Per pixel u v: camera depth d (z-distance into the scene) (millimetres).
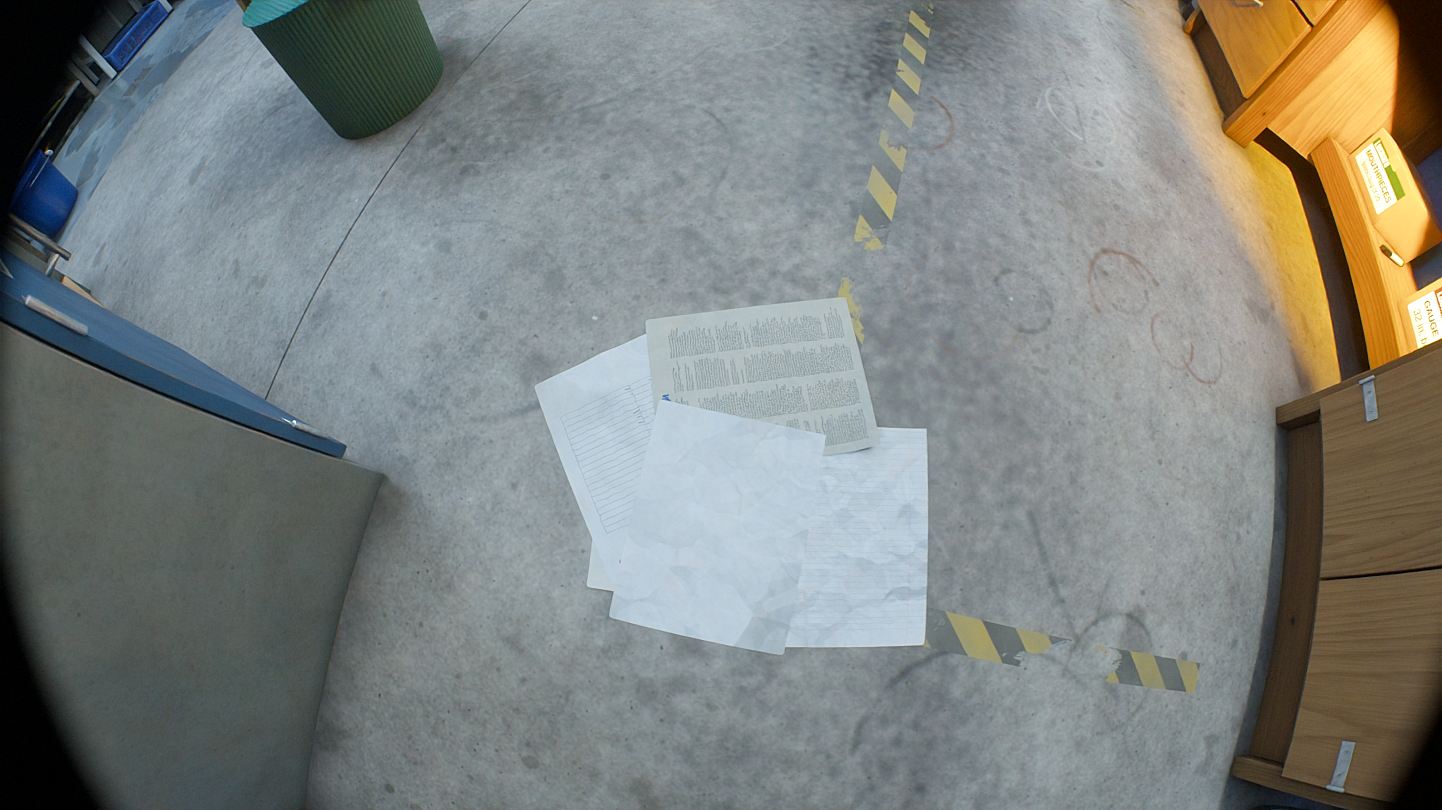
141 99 926
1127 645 597
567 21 890
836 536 633
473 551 610
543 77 837
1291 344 757
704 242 739
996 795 540
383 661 560
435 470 635
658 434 657
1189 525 647
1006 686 583
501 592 598
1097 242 779
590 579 607
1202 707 564
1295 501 639
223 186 776
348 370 668
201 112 864
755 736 563
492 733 546
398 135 798
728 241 740
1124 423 689
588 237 736
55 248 268
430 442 645
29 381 137
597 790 534
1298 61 621
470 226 739
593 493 636
